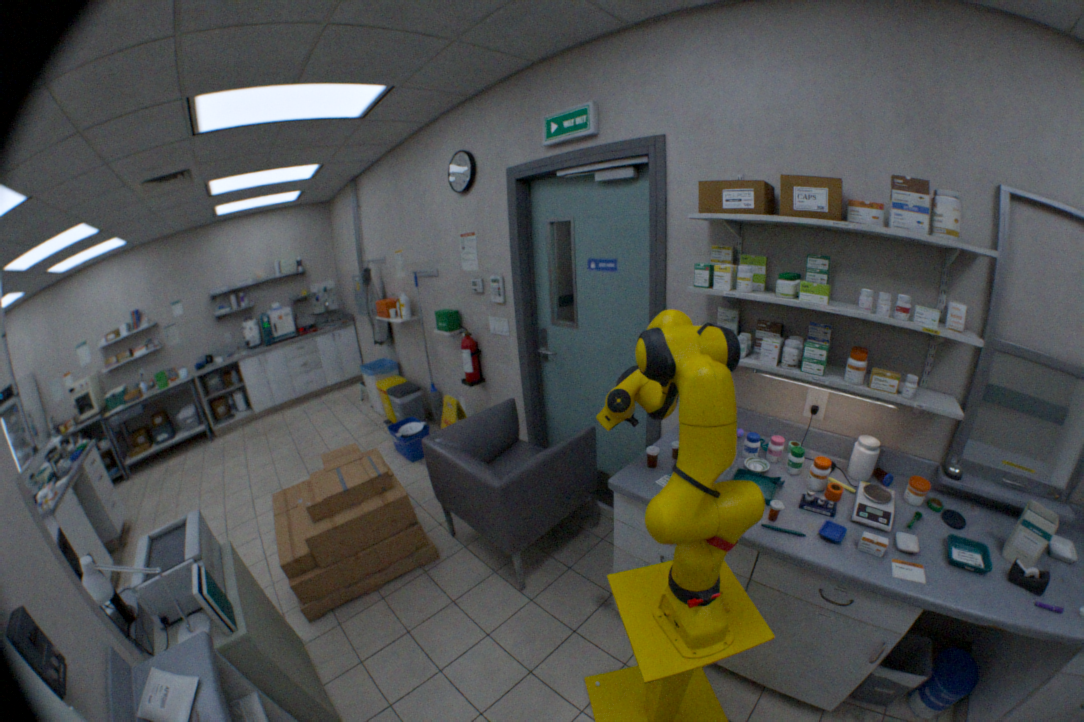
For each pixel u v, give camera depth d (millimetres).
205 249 2983
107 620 292
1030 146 488
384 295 3607
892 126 807
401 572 1855
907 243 937
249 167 1880
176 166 1173
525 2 941
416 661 1386
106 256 1709
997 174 625
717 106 1156
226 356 3440
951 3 401
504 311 2361
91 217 839
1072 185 419
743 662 1203
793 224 1105
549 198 1943
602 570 1979
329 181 3200
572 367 2271
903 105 746
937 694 813
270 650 829
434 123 2219
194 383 3252
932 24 508
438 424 3617
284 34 664
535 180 1951
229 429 3459
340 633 1444
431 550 1977
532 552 2109
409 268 3048
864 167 933
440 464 1836
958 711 774
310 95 1263
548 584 1887
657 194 1452
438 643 1497
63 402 1433
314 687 1014
